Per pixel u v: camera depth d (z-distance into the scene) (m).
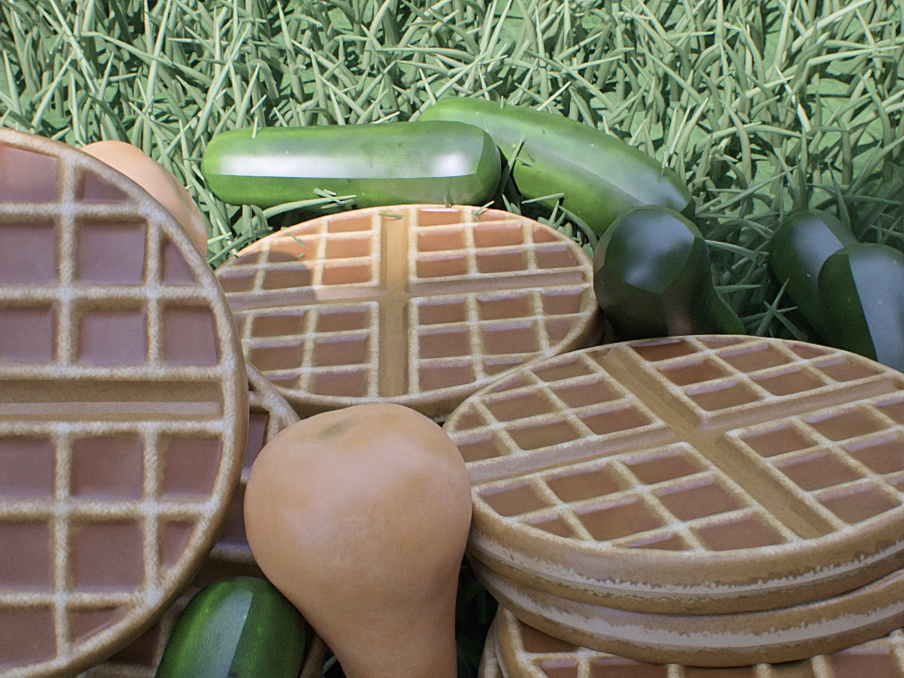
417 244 0.626
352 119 0.738
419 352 0.546
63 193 0.420
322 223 0.650
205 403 0.420
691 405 0.481
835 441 0.444
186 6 0.755
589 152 0.667
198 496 0.413
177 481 0.413
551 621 0.418
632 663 0.406
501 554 0.415
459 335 0.556
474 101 0.695
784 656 0.396
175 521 0.408
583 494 0.430
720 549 0.391
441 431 0.416
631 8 0.803
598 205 0.664
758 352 0.525
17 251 0.415
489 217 0.647
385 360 0.548
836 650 0.399
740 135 0.713
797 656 0.397
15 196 0.418
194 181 0.667
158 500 0.408
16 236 0.416
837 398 0.482
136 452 0.411
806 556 0.385
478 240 0.627
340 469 0.392
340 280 0.604
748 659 0.396
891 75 0.776
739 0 0.751
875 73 0.760
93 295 0.416
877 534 0.391
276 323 0.575
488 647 0.454
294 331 0.569
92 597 0.399
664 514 0.410
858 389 0.485
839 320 0.578
